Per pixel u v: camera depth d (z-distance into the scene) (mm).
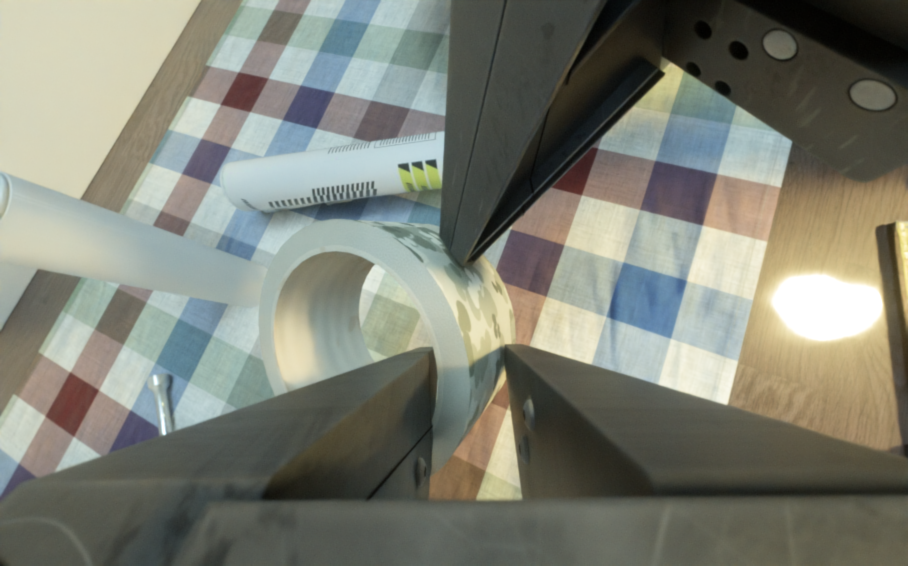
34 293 413
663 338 269
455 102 66
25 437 364
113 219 215
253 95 420
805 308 257
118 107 442
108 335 375
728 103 304
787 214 275
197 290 277
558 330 286
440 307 90
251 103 417
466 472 273
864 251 258
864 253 258
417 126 362
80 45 393
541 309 293
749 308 263
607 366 272
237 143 406
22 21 350
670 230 288
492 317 110
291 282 122
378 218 345
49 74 378
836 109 52
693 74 73
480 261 124
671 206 292
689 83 315
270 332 127
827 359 247
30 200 176
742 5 51
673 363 264
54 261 192
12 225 169
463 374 90
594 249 296
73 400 363
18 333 403
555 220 309
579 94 69
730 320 263
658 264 283
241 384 330
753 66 58
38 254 184
